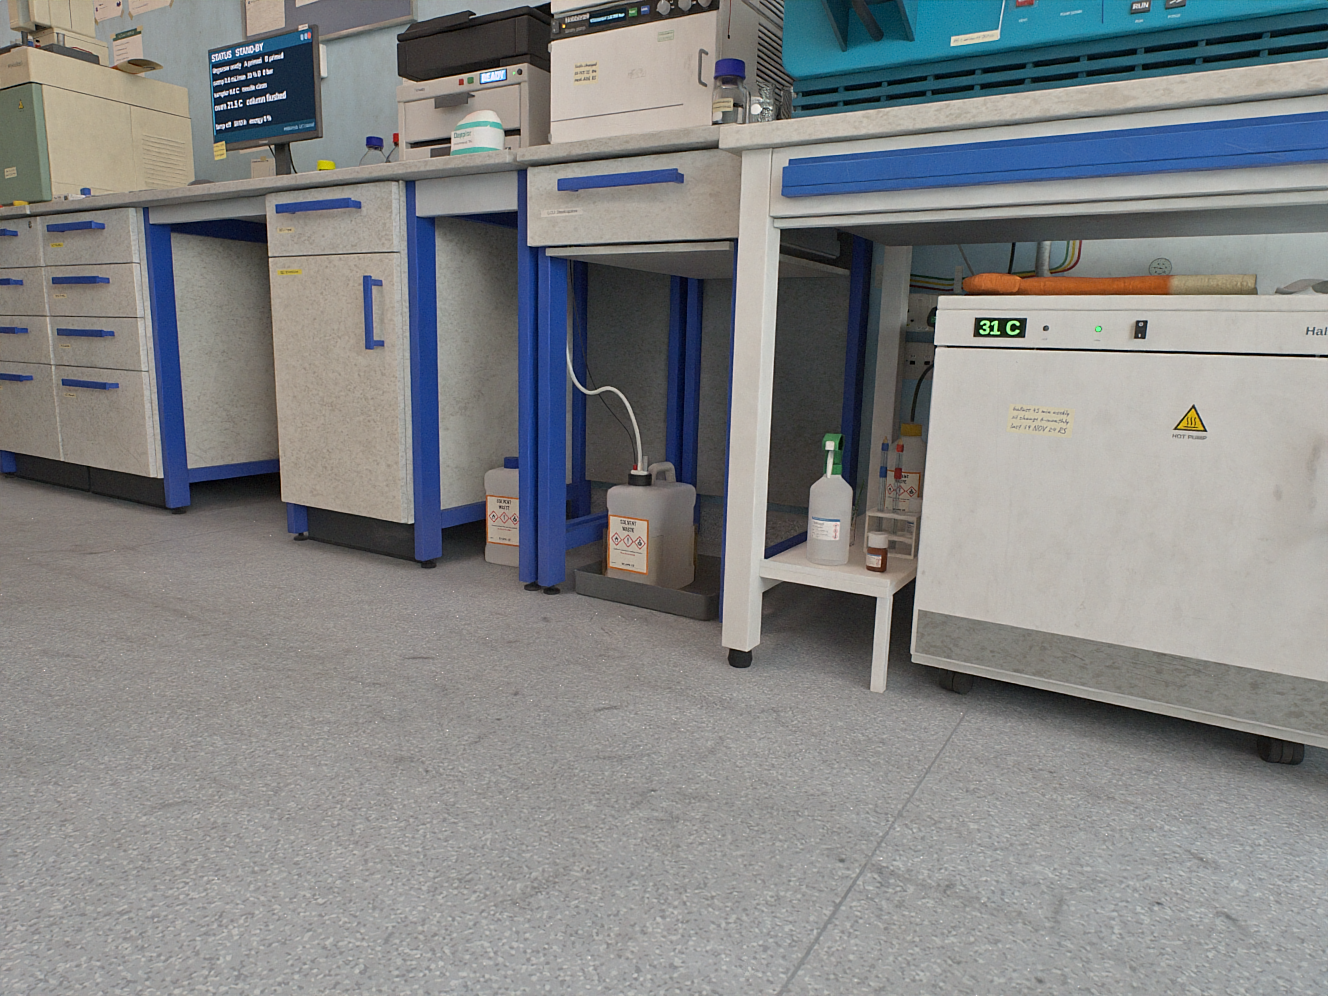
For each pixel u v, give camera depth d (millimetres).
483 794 1061
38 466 3064
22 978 743
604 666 1487
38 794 1034
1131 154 1066
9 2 2893
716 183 1499
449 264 2060
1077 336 1182
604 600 1863
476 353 2171
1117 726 1302
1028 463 1237
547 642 1596
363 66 2865
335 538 2276
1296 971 792
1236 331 1089
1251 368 1087
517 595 1882
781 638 1652
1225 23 1066
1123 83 1063
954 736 1254
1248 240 1709
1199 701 1168
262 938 799
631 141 1540
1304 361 1058
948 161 1176
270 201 2106
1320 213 1234
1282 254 1685
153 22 3409
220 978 749
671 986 753
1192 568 1151
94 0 3591
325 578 1973
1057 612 1245
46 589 1835
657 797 1065
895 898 882
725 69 1442
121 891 861
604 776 1112
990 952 807
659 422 2408
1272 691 1123
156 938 796
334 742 1185
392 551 2169
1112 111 1081
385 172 1858
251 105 2756
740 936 819
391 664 1470
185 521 2516
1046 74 1173
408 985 746
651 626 1701
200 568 2027
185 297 2581
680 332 2318
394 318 1945
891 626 1740
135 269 2453
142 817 991
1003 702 1380
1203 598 1149
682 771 1131
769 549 1801
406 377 1989
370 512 2078
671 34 1557
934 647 1344
